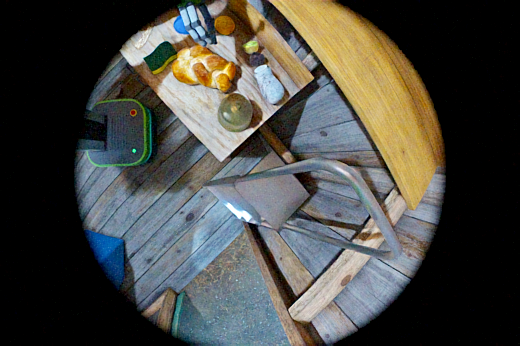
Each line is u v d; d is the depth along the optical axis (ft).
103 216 4.087
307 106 2.830
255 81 1.953
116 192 4.150
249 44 1.790
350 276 1.789
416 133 1.133
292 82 2.069
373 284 1.580
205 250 4.912
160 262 4.598
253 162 5.044
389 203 1.910
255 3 1.847
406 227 1.771
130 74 3.959
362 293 1.590
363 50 0.946
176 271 4.739
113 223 4.178
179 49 1.704
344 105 2.166
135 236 4.366
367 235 1.822
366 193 0.868
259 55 1.810
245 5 1.571
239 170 4.959
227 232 5.034
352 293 1.670
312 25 0.845
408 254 1.523
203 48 1.586
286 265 2.744
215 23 1.703
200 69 1.566
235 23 1.823
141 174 4.293
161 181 4.445
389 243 1.005
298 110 3.136
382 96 1.009
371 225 1.881
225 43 1.822
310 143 3.748
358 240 1.861
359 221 2.384
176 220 4.631
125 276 4.339
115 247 3.765
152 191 4.404
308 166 1.023
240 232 5.137
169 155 4.442
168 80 1.713
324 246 2.504
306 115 3.057
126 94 3.995
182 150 4.517
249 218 3.831
